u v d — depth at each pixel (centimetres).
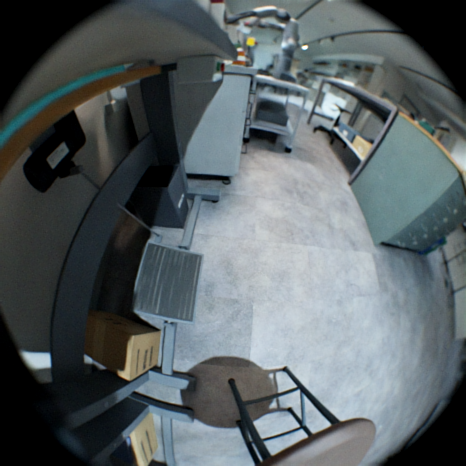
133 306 44.8
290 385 45.6
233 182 97.4
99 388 15.6
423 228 47.8
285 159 119.5
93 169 44.4
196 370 47.5
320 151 142.1
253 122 108.1
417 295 67.2
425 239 61.5
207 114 53.4
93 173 45.1
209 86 41.2
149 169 58.3
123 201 41.2
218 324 58.1
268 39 241.7
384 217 75.6
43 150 10.7
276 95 335.2
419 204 43.4
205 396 41.7
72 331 18.1
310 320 61.0
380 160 72.4
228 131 61.3
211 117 54.8
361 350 51.8
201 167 81.8
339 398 38.7
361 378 42.8
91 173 43.8
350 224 92.1
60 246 32.4
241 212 85.9
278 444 26.4
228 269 70.0
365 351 51.1
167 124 45.0
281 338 56.8
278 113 106.6
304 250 78.2
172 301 51.7
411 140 37.5
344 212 97.0
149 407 30.2
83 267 25.7
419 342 44.8
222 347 53.6
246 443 20.1
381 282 72.1
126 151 64.3
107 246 63.2
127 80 9.3
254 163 110.6
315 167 120.8
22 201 12.3
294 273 71.7
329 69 269.7
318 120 230.8
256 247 76.5
